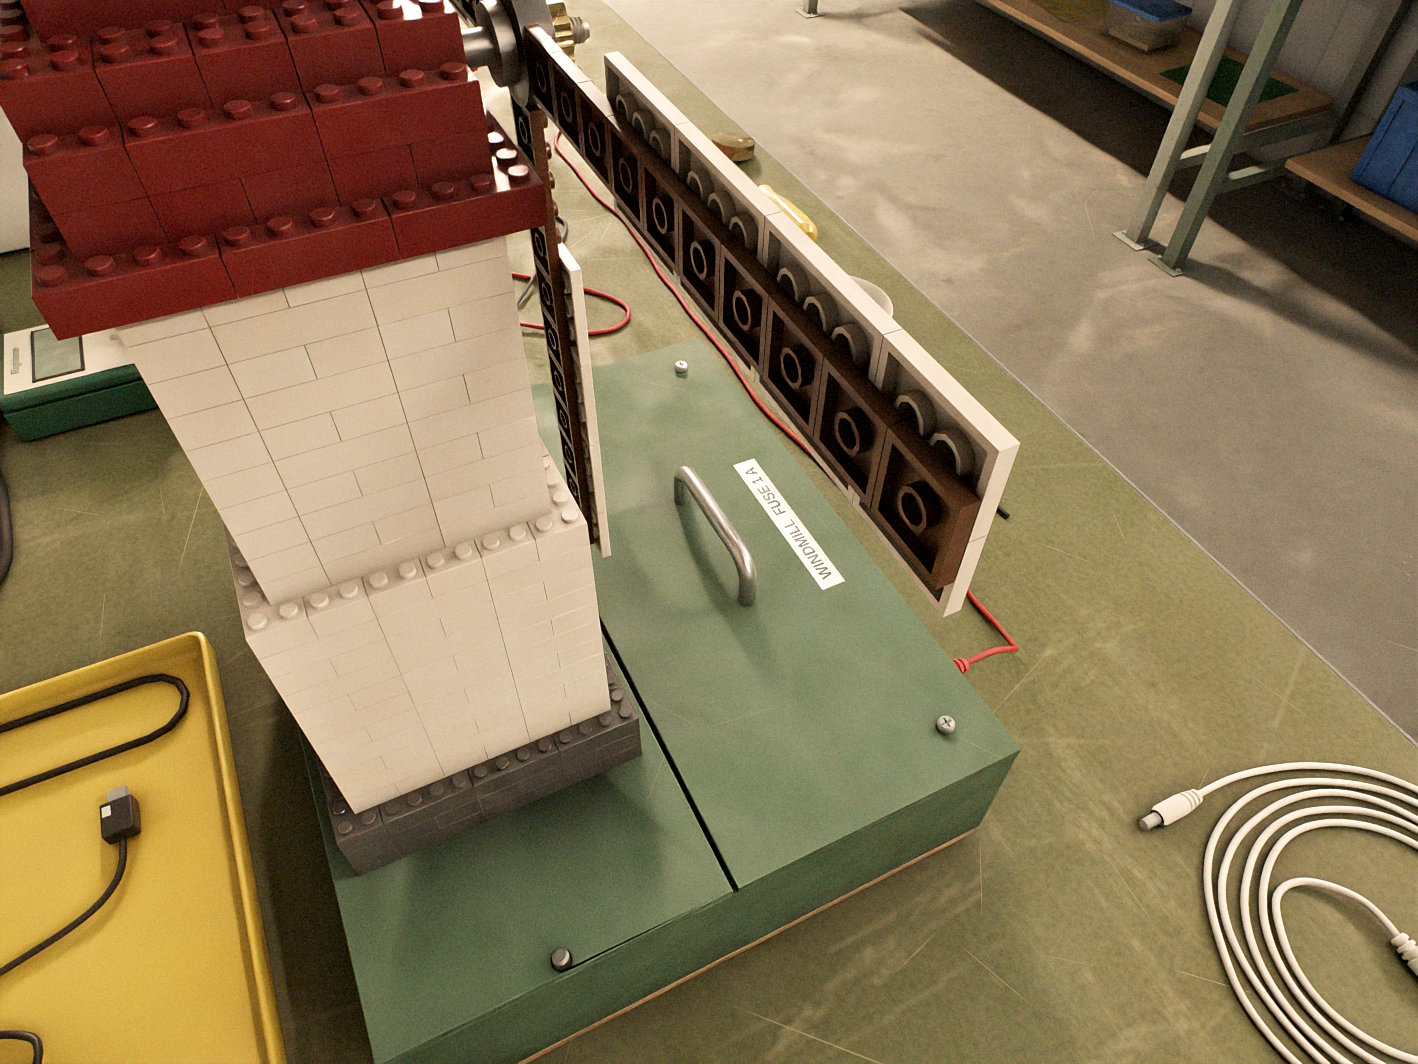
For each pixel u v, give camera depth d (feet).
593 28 3.481
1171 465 6.222
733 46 10.637
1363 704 1.601
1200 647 1.675
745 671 1.312
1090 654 1.662
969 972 1.307
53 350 1.995
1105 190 8.602
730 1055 1.235
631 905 1.095
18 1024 1.240
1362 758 1.533
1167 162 7.448
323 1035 1.245
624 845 1.143
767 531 1.485
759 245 0.471
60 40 0.539
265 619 0.813
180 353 0.634
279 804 1.458
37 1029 1.236
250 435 0.701
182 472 1.932
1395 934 1.330
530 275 2.416
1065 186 8.641
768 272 0.469
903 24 11.122
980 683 1.619
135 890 1.358
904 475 0.409
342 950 1.316
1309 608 5.449
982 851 1.422
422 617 0.887
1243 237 8.100
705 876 1.119
